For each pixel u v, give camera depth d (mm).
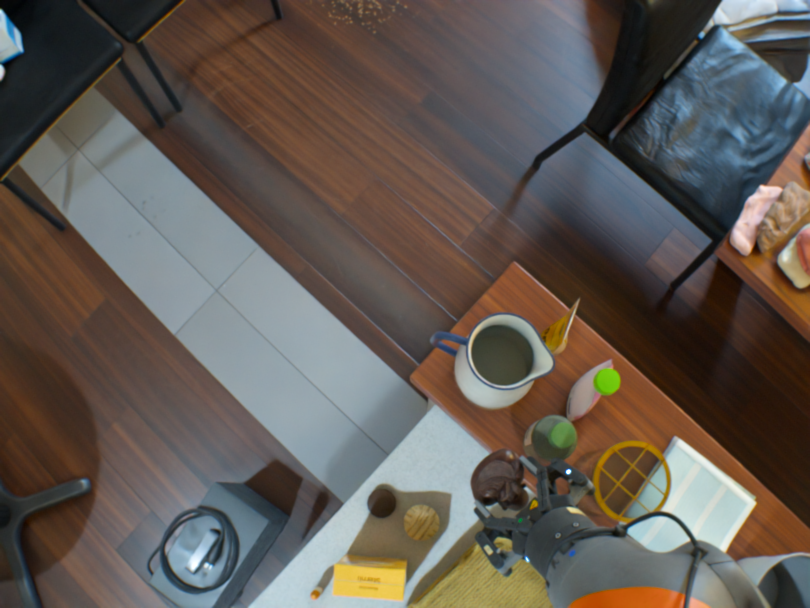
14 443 2019
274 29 2326
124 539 1960
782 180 1401
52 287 2129
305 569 1085
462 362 936
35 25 1809
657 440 1015
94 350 2085
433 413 1140
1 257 2152
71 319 2106
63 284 2131
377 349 2085
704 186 1689
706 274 2134
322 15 2337
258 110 2257
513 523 796
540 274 2134
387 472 1120
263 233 2164
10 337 2093
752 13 1984
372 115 2250
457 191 2192
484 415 1025
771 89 1753
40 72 1772
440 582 966
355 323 2102
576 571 654
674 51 1608
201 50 2311
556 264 2141
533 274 2134
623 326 2099
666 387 2058
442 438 1131
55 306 2115
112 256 2151
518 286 1067
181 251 2153
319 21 2331
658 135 1720
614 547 658
